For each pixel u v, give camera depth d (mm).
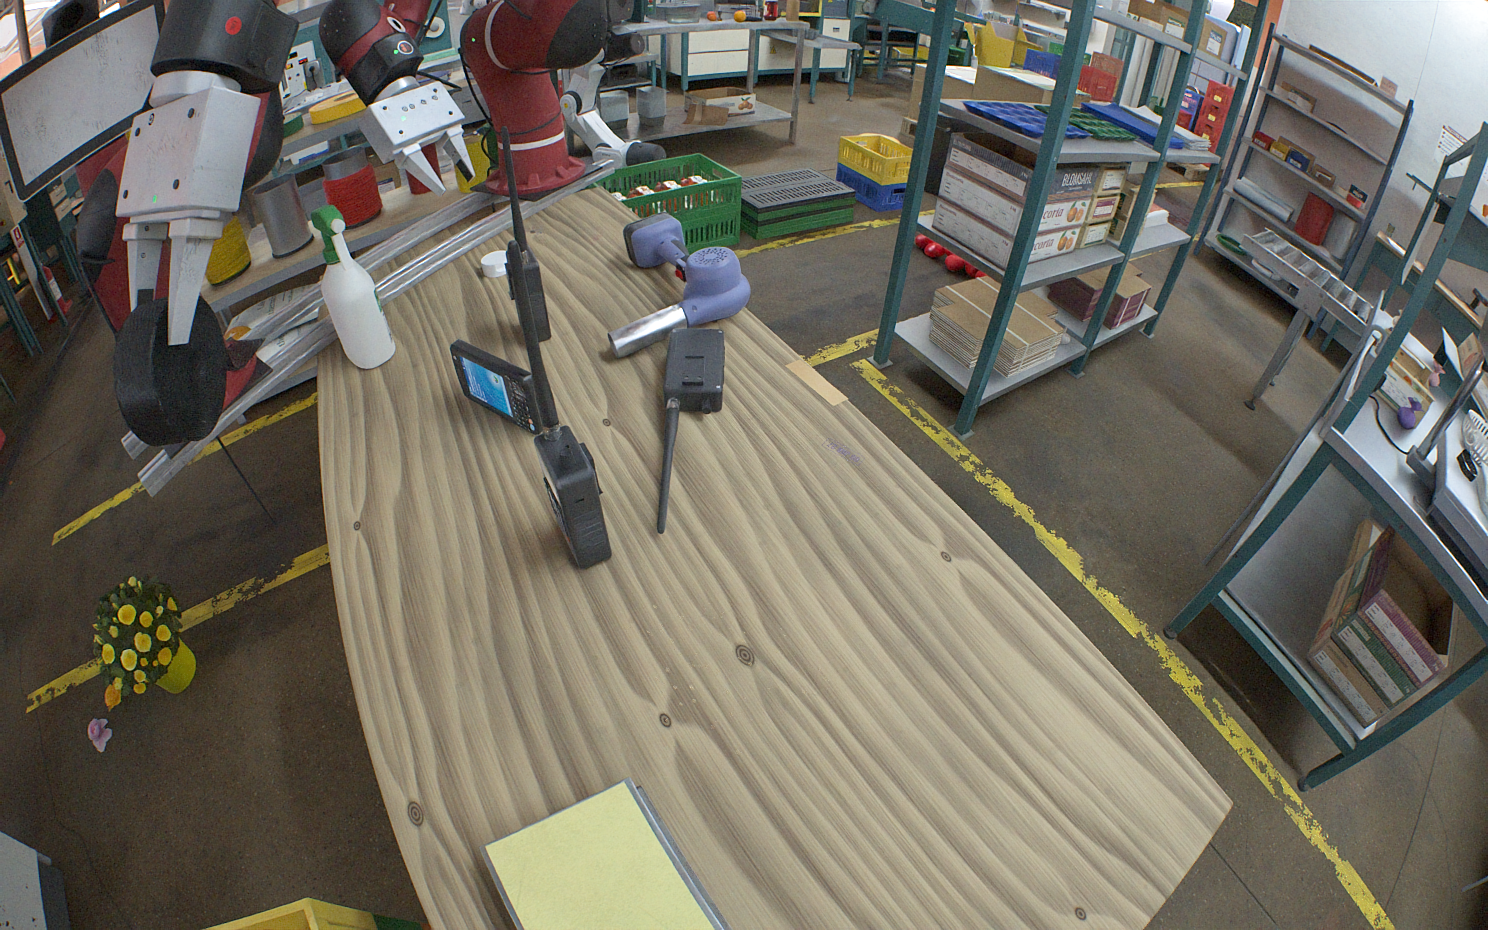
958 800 410
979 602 534
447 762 404
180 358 267
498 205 2250
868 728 451
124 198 217
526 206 1027
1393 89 1633
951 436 1944
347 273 640
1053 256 1708
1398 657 844
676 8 3108
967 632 513
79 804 765
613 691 462
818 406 705
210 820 907
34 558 1240
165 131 204
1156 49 1822
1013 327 1946
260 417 1856
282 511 1571
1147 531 1705
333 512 558
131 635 925
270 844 920
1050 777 419
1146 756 425
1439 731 1084
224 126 216
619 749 429
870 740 444
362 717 417
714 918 318
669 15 3127
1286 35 2280
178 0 164
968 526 595
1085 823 390
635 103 4733
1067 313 2304
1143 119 1842
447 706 436
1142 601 1525
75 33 220
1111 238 1918
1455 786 920
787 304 2425
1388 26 1559
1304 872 914
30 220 2105
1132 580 1575
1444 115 1518
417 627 482
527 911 308
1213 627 1459
